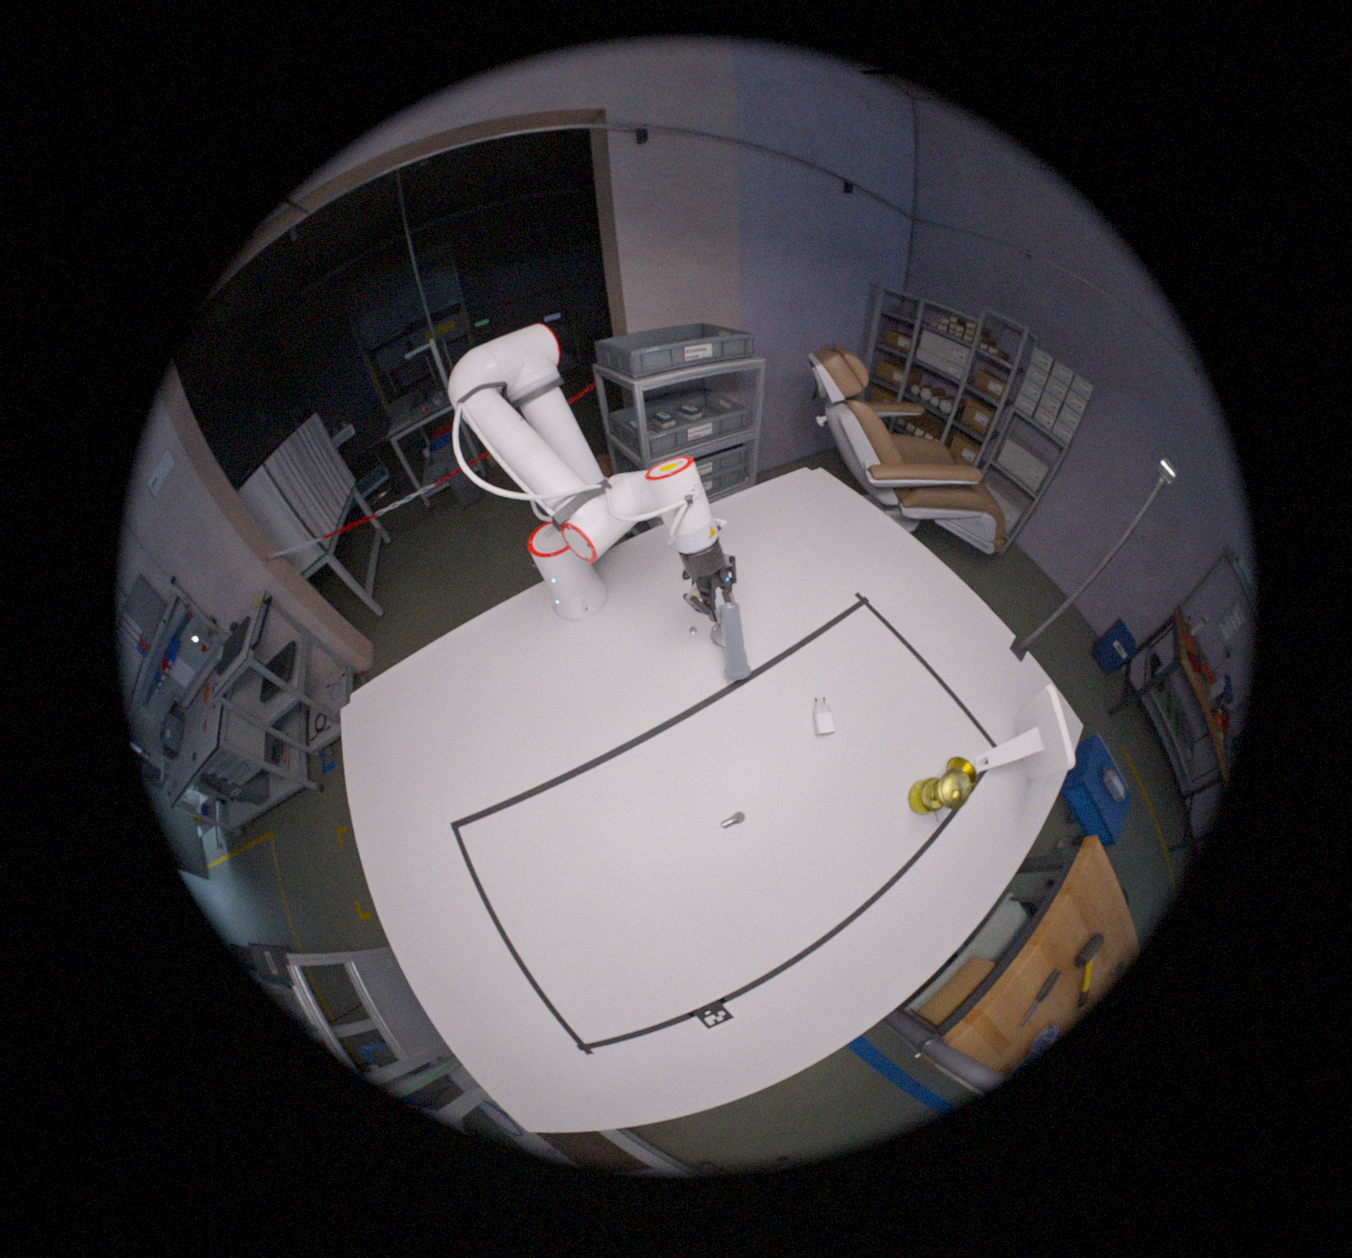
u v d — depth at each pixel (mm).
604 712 683
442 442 3096
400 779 568
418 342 3216
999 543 1472
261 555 842
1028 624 1724
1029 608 1802
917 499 1357
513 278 3995
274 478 887
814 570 881
